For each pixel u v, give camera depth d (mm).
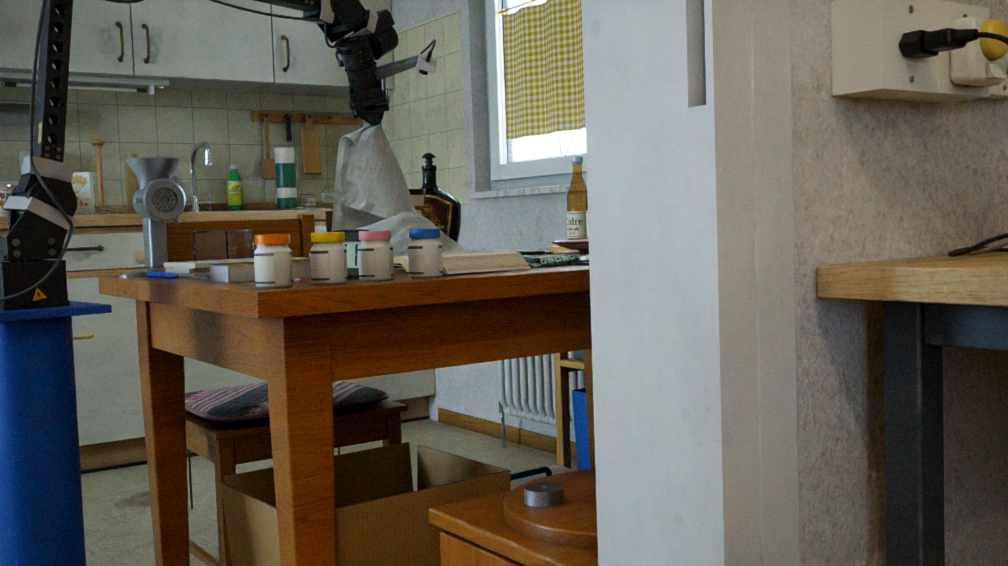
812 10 787
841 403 821
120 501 3136
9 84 3597
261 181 4393
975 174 922
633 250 791
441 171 4106
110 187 4038
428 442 3840
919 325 752
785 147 756
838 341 817
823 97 798
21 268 1412
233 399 2008
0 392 1412
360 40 1825
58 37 1467
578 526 1135
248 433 1862
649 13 760
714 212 718
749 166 734
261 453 1895
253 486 1634
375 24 1844
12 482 1417
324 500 1305
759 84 738
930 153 882
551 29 3541
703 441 741
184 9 3858
